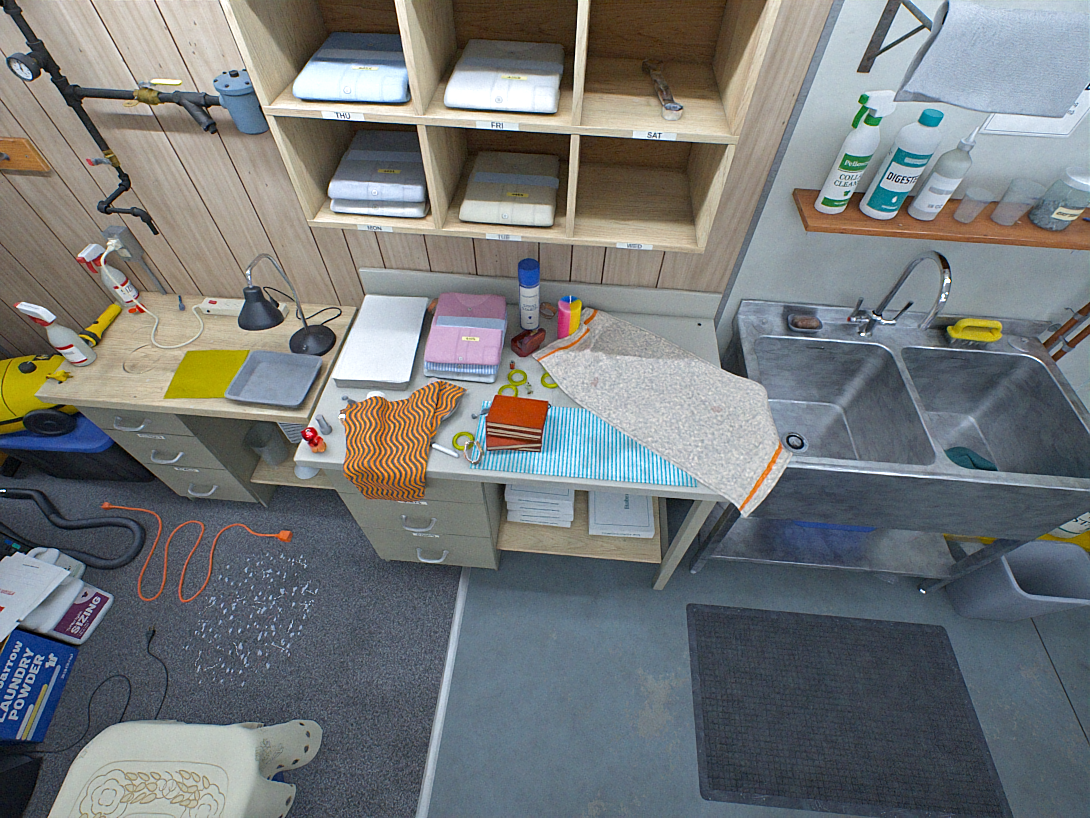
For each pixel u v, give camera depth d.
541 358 1.587
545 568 2.097
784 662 1.901
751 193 1.392
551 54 1.072
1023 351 1.638
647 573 2.095
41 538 2.122
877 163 1.303
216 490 2.093
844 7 1.060
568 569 2.097
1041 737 1.783
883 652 1.930
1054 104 0.891
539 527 1.990
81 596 1.836
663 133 0.956
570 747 1.733
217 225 1.615
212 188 1.513
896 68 1.138
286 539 2.115
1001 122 1.203
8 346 2.195
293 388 1.605
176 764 1.366
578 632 1.952
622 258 1.591
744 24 0.920
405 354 1.532
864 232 1.272
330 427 1.409
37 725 1.692
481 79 0.989
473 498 1.540
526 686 1.839
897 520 1.566
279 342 1.724
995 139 1.236
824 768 1.709
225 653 1.880
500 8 1.100
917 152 1.154
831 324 1.696
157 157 1.448
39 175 1.525
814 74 1.157
